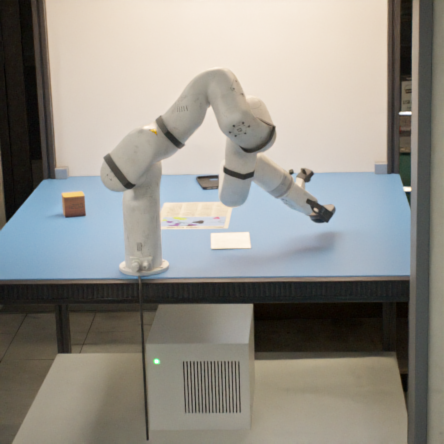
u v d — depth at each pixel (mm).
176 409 3702
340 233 3471
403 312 4958
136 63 4118
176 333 3729
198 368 3664
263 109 3069
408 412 3213
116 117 4170
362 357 4233
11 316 5438
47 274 3188
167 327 3781
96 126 4182
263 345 4714
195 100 2984
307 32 4060
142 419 3801
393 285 3078
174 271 3181
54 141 4191
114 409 3878
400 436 3634
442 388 2948
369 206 3741
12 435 4270
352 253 3286
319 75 4095
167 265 3197
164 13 4070
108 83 4141
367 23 4042
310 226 3548
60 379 4124
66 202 3702
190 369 3665
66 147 4207
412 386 2986
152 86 4136
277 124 4145
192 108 2984
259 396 3942
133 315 5404
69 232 3561
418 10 2713
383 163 4123
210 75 2990
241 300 3152
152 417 3713
